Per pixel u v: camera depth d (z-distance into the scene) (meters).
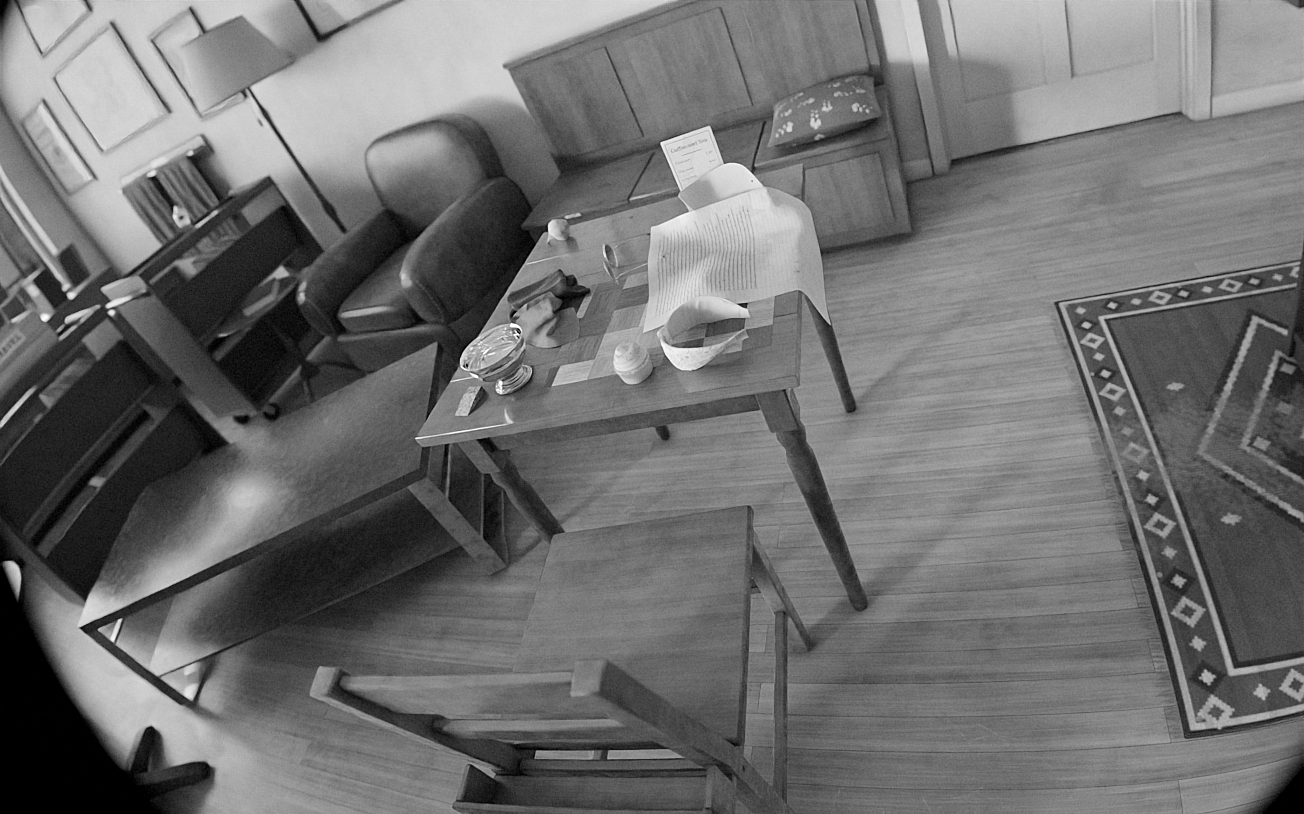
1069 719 1.064
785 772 1.019
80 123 3.379
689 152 1.307
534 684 0.605
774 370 0.961
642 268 1.358
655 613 1.025
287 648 1.828
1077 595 1.233
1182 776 0.917
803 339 2.166
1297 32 2.096
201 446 2.713
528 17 2.627
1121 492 1.364
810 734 1.208
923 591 1.362
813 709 1.245
